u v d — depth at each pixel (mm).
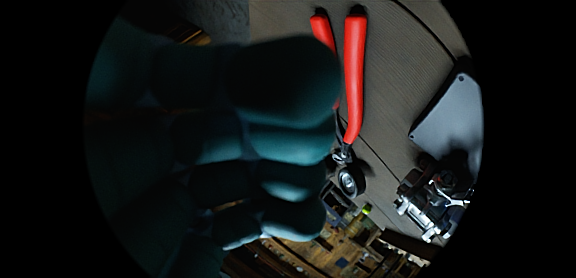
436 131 75
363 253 2829
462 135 55
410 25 57
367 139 176
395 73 91
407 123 109
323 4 93
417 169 127
